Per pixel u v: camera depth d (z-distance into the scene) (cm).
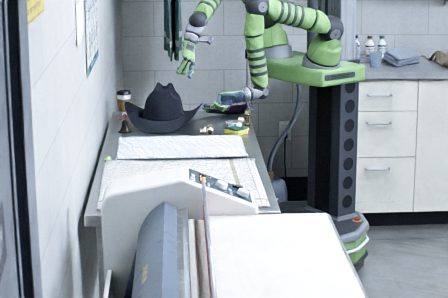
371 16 583.4
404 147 544.9
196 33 423.2
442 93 538.3
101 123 417.0
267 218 277.0
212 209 279.4
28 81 133.4
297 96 548.3
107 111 453.3
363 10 582.3
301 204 516.9
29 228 124.7
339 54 449.7
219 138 404.4
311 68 450.4
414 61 554.0
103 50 432.9
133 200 277.7
